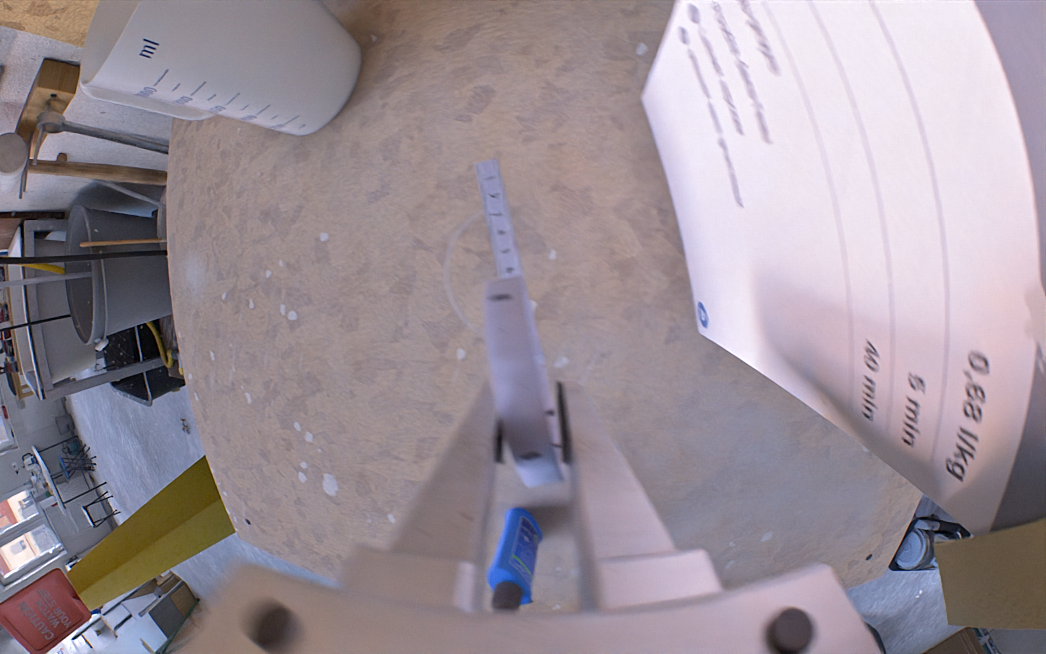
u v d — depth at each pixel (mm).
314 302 244
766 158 85
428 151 213
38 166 177
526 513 233
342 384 250
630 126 191
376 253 229
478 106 204
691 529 219
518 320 105
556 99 196
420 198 219
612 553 55
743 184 104
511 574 176
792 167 73
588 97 192
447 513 66
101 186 436
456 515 66
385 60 209
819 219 68
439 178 215
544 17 187
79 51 125
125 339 963
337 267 236
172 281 280
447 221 218
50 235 566
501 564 181
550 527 237
